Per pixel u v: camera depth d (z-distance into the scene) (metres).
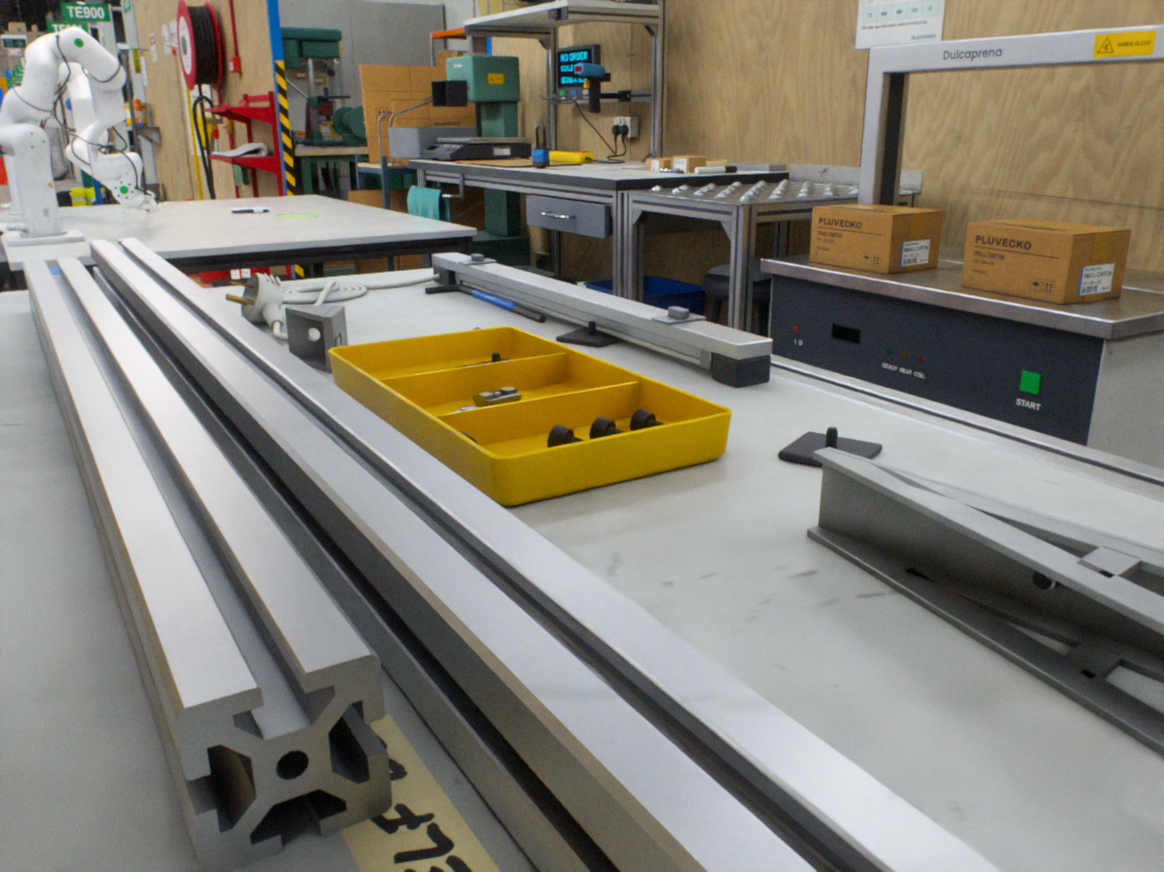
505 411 0.488
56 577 0.319
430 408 0.549
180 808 0.212
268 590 0.224
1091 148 2.202
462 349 0.641
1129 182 2.141
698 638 0.311
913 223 1.964
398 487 0.313
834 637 0.311
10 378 0.565
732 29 3.156
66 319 0.529
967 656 0.299
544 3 3.390
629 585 0.346
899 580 0.342
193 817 0.187
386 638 0.257
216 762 0.209
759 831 0.148
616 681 0.206
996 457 0.473
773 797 0.161
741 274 2.218
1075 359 1.601
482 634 0.205
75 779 0.221
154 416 0.355
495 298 0.859
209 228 3.112
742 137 3.203
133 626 0.257
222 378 0.409
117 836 0.203
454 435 0.436
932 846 0.144
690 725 0.179
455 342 0.637
